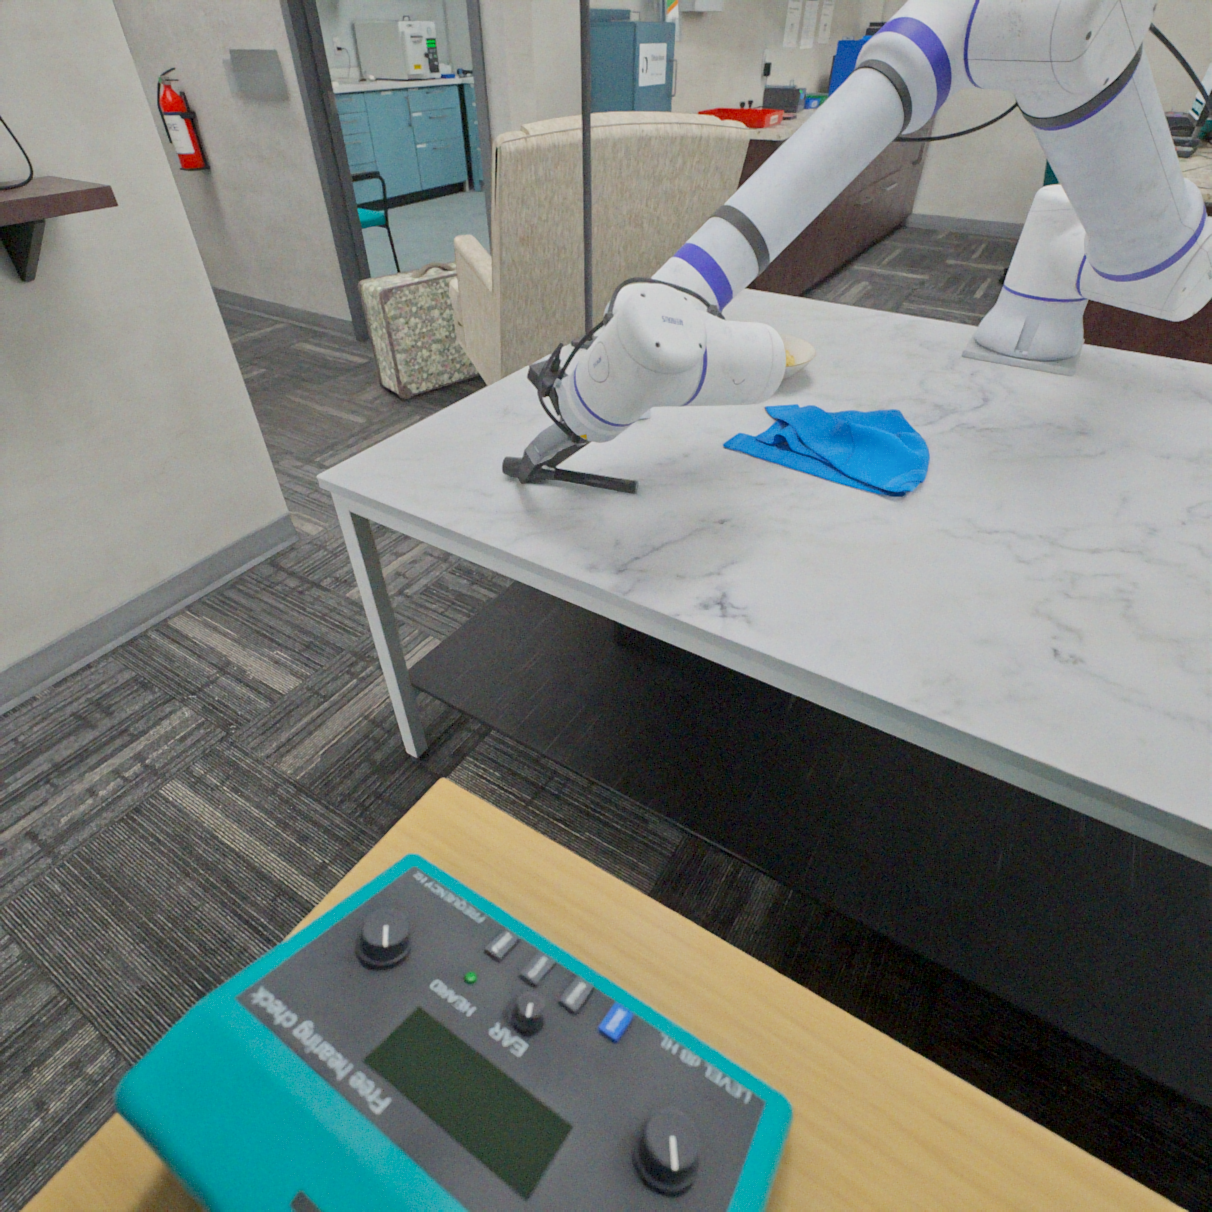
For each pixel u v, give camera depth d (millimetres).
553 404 927
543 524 972
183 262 1647
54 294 1457
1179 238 1098
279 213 3414
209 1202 292
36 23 1294
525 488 1048
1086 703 711
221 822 1414
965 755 712
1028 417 1234
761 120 2963
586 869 494
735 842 1121
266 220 3490
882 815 1159
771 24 3677
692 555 913
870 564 897
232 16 2922
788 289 3691
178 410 1755
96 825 1409
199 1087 320
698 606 833
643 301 715
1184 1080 866
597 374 778
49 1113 1034
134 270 1567
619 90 2575
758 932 1238
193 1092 319
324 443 2711
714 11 3041
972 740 685
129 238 1537
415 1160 303
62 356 1507
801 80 4235
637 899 477
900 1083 393
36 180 1338
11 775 1505
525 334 2059
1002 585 862
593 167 1738
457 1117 322
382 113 5818
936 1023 1124
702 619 814
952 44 869
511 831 518
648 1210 303
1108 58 796
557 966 410
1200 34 4284
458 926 423
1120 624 805
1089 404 1276
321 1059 334
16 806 1444
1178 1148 998
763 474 1079
